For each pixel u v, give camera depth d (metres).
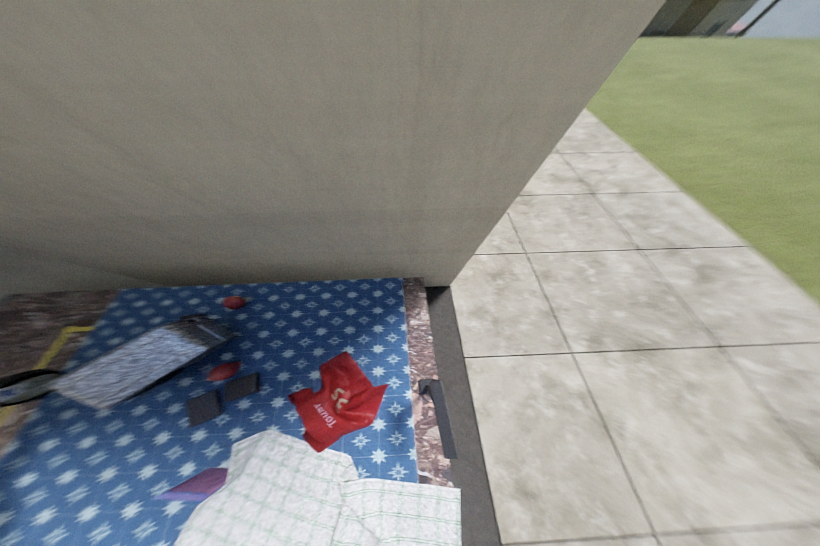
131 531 0.504
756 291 1.697
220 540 0.495
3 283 0.836
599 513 1.035
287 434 0.604
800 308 1.620
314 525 0.508
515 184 0.619
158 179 0.549
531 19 0.300
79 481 0.550
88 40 0.303
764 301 1.650
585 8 0.292
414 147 0.489
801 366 1.399
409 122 0.433
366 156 0.507
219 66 0.336
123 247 0.886
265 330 0.763
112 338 0.745
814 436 1.202
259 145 0.469
